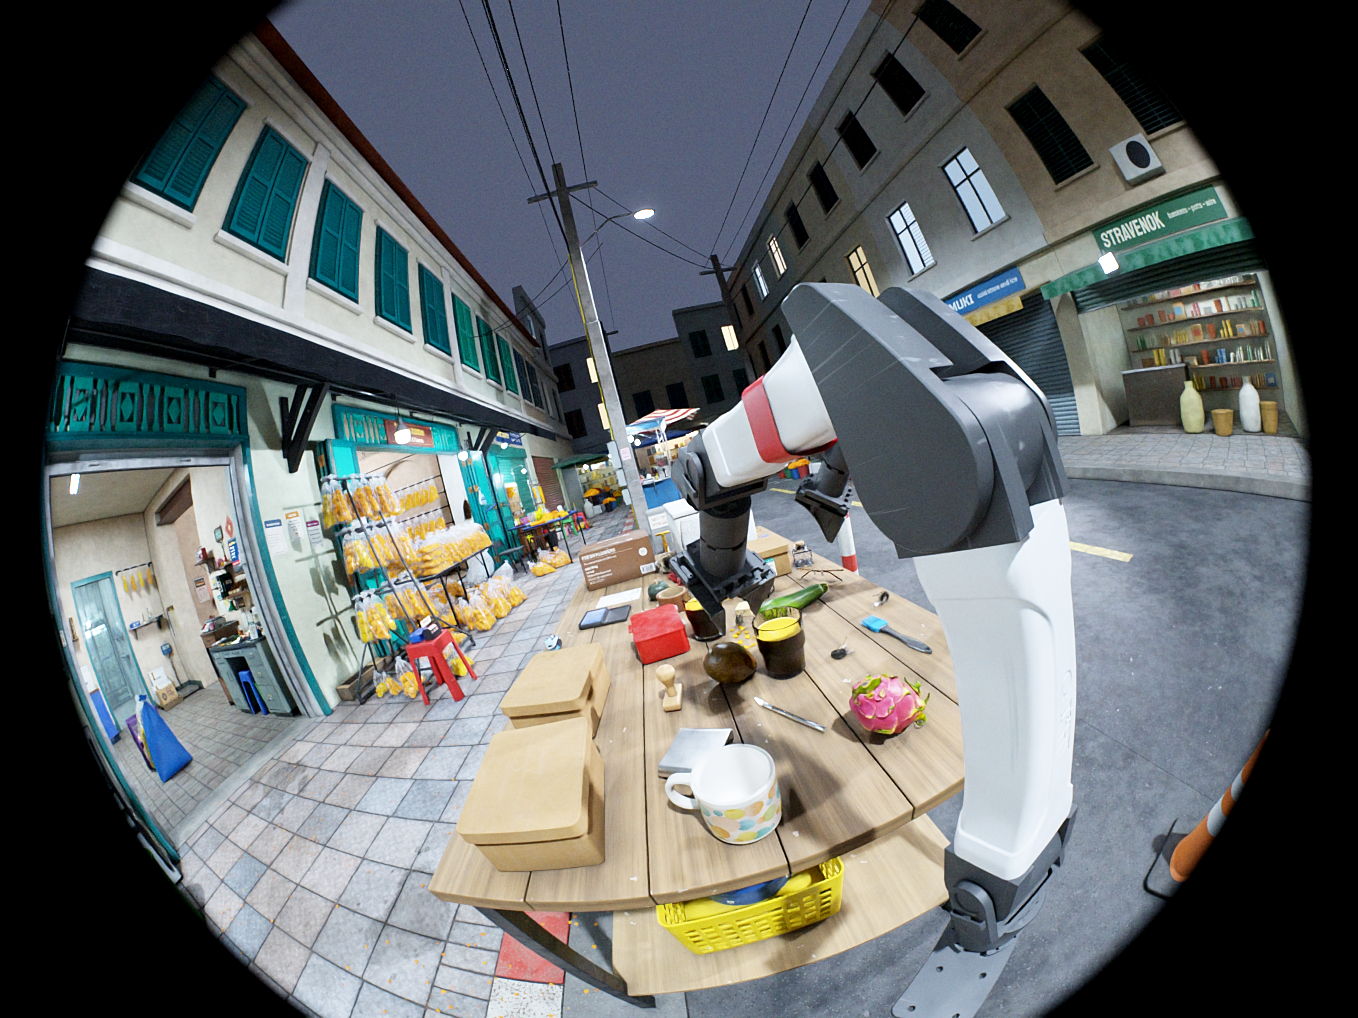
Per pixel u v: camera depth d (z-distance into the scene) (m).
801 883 0.541
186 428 1.091
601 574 1.414
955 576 0.121
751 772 0.355
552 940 0.294
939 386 0.103
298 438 2.267
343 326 3.199
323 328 2.682
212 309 0.664
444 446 5.541
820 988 0.307
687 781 0.327
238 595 2.207
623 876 0.271
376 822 0.961
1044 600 0.095
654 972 0.369
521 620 3.685
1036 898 0.067
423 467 6.637
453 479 6.053
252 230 1.387
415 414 4.846
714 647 0.614
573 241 6.153
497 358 9.388
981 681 0.120
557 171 5.948
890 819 0.259
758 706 0.532
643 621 0.847
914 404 0.110
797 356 0.185
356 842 0.800
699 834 0.318
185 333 0.524
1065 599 0.099
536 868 0.277
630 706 0.616
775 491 7.966
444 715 1.966
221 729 1.350
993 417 0.101
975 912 0.080
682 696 0.602
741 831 0.280
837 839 0.261
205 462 1.378
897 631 0.600
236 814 0.566
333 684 2.187
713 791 0.349
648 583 1.335
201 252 0.866
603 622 1.042
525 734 0.442
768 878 0.253
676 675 0.689
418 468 6.628
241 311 1.518
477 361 7.652
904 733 0.370
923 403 0.107
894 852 0.538
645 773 0.446
